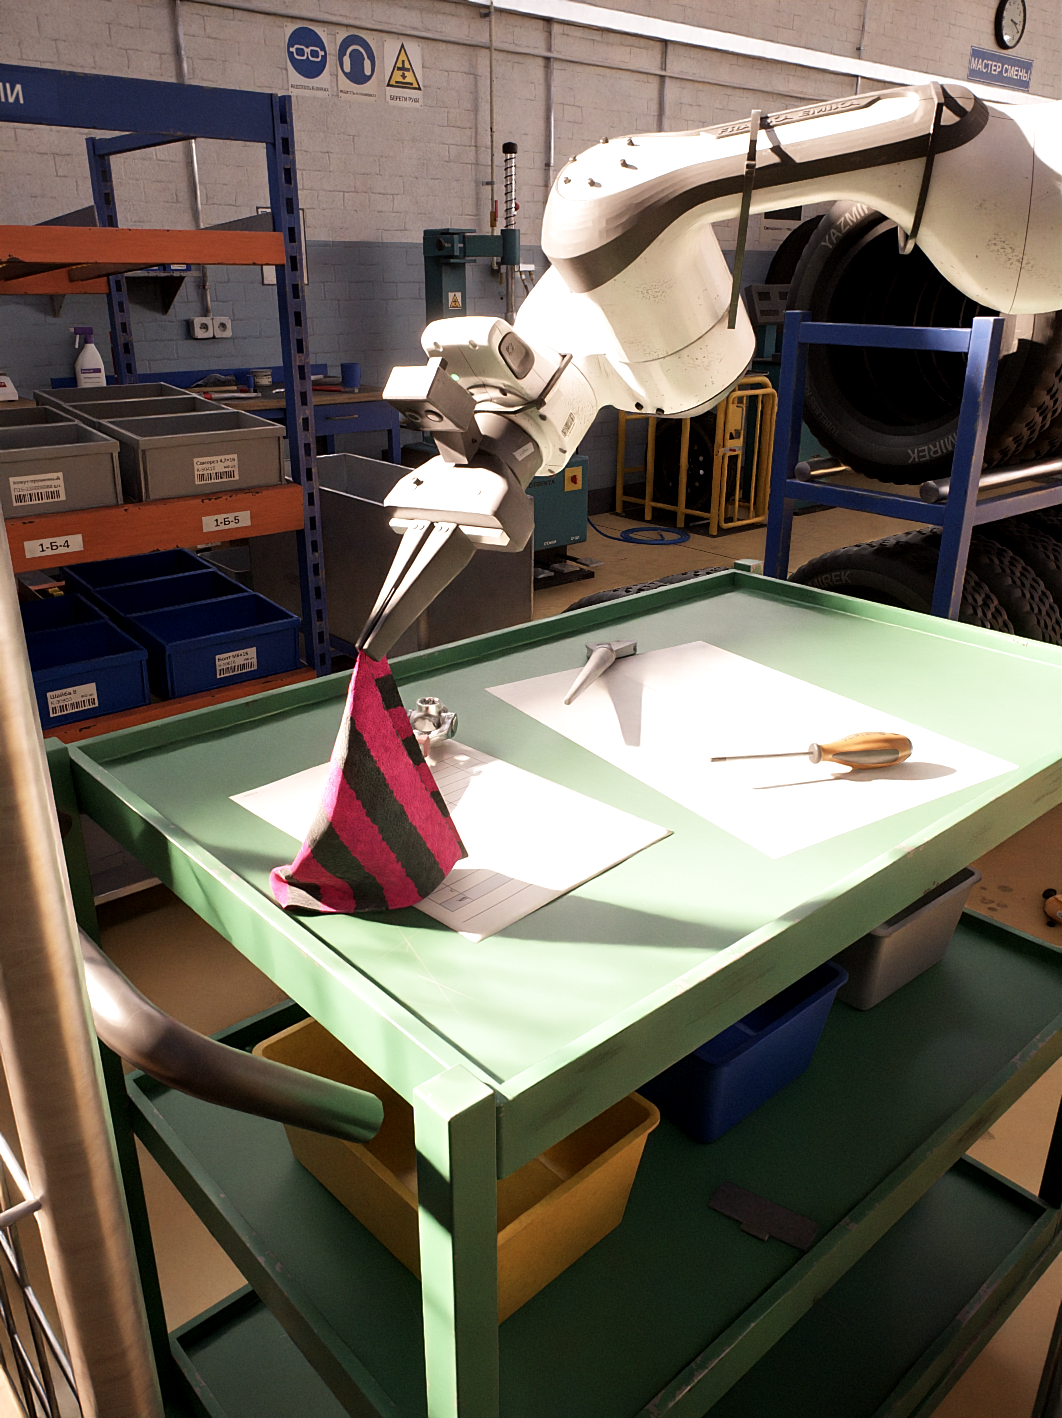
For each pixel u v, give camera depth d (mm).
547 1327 848
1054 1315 1491
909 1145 1027
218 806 882
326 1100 547
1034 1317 1488
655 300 676
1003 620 2268
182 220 4438
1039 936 2345
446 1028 624
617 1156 857
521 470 739
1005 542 2514
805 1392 1178
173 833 798
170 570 2730
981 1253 1346
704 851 816
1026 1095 1891
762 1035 989
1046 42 7944
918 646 1267
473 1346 582
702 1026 650
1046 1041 1137
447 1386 592
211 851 814
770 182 618
